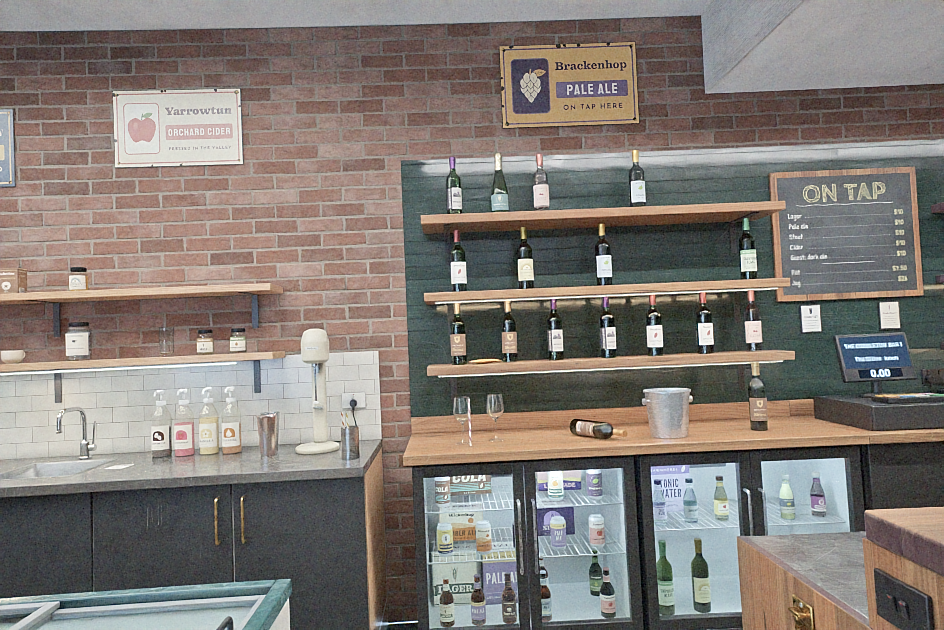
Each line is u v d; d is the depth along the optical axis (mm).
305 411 3243
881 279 3343
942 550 914
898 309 3353
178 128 3286
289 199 3296
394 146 3323
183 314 3258
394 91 3335
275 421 2943
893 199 3362
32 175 3261
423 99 3337
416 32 3349
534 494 2682
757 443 2686
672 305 3327
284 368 3248
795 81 3281
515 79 3351
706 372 3319
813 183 3352
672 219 3197
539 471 2686
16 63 3280
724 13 3126
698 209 3043
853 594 1234
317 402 3012
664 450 2673
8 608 1381
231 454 3006
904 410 2767
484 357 3286
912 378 3041
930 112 3418
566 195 3332
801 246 3337
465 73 3351
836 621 1189
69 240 3257
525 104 3348
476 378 3281
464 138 3340
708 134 3378
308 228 3292
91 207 3262
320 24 3315
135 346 3244
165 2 3057
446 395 3272
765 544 1526
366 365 3262
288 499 2575
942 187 3395
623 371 3306
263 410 3237
